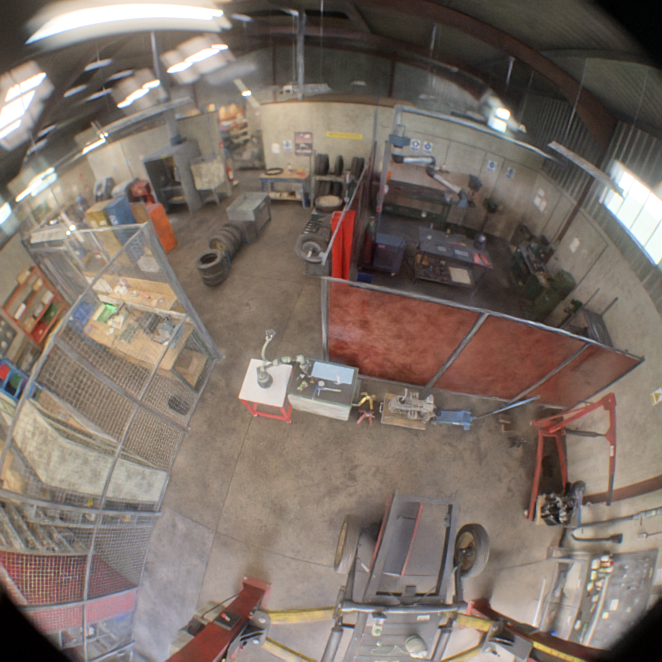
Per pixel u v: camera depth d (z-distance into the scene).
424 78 7.401
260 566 2.078
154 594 1.531
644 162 1.154
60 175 6.387
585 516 1.780
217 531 2.283
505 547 2.079
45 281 3.001
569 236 3.435
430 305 4.443
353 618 1.693
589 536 1.503
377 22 3.119
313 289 4.578
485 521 2.355
